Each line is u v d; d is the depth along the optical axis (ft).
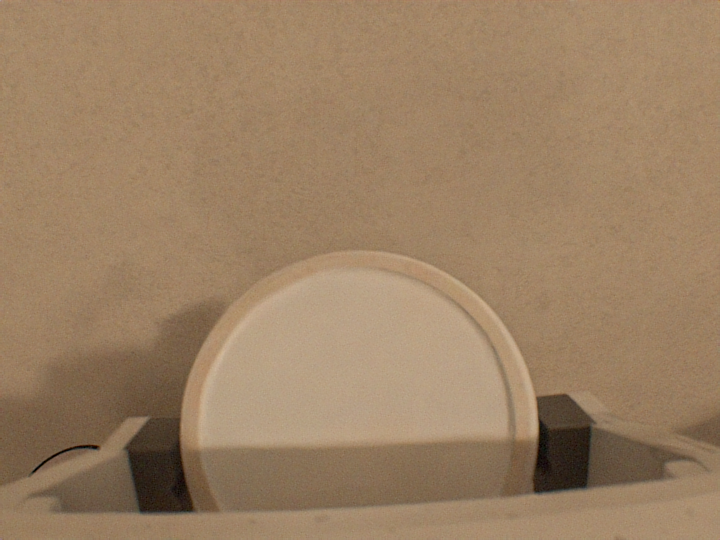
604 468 0.291
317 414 0.310
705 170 1.098
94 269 1.322
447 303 0.326
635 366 1.452
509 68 0.999
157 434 0.320
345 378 0.316
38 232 1.262
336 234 1.235
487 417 0.297
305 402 0.313
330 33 0.975
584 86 1.010
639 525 0.164
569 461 0.303
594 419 0.303
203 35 0.983
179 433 0.321
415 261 0.335
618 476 0.283
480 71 1.005
